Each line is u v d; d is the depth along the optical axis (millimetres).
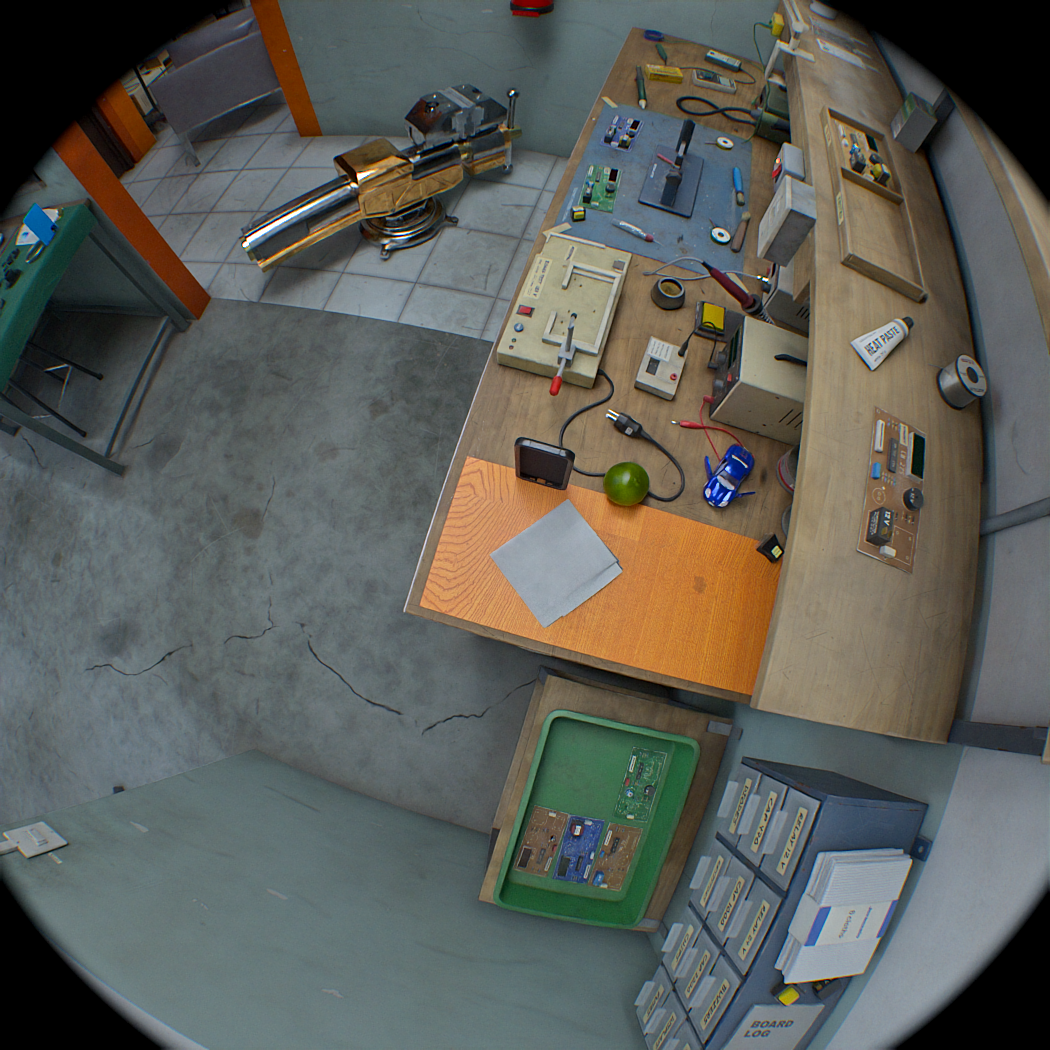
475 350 1898
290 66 1621
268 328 1918
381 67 1654
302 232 1651
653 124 1098
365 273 1960
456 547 904
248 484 1808
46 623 1700
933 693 440
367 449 1831
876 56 671
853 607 455
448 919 979
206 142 2173
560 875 1046
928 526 470
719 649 880
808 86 606
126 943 468
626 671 875
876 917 386
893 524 466
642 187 1038
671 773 1077
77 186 981
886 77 648
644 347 973
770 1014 398
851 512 471
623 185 1048
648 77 1141
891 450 475
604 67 1510
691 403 955
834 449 481
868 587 458
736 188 1043
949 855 376
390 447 1833
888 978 353
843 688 442
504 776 1656
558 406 950
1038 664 352
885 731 435
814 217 527
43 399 1881
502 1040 587
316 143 2125
